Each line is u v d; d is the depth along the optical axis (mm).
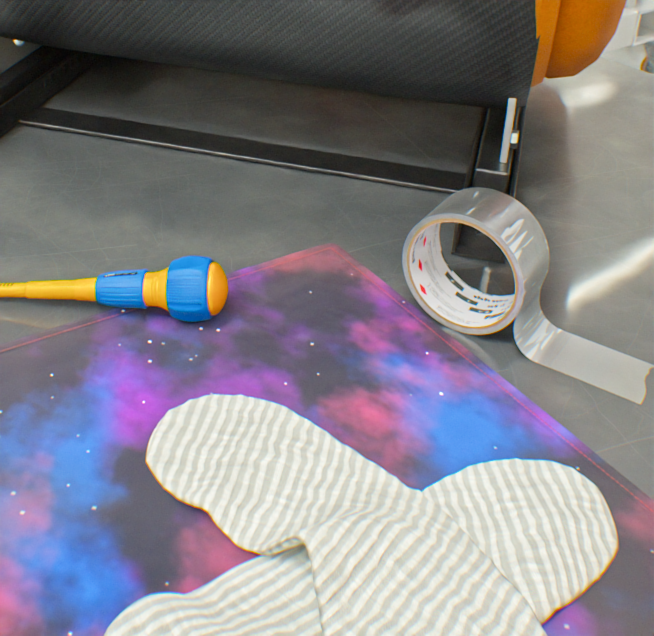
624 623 393
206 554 413
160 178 709
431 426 490
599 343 559
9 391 497
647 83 923
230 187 702
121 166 722
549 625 391
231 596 385
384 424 489
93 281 555
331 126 802
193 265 544
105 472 452
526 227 544
